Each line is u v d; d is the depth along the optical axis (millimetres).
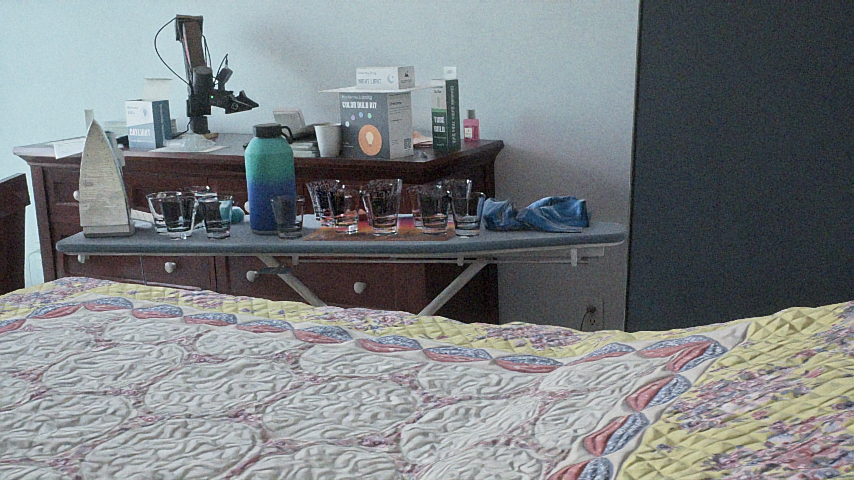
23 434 1307
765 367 1128
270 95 3736
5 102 4417
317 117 3656
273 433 1276
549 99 3222
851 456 827
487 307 3376
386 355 1544
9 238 2778
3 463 1223
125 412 1361
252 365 1516
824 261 2519
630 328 2763
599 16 3092
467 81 3345
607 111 3139
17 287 2815
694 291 2675
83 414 1358
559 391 1264
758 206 2588
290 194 2593
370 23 3476
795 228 2548
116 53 4055
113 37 4045
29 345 1665
